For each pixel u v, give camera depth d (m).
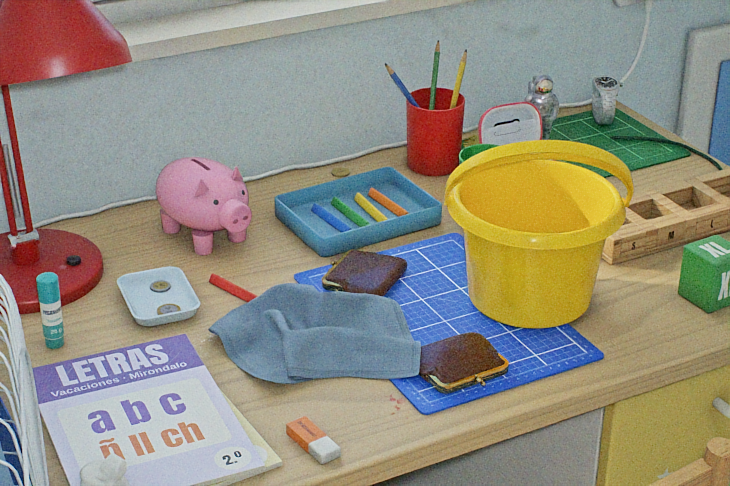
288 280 1.580
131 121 1.696
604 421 1.483
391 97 1.865
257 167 1.813
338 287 1.543
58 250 1.595
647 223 1.633
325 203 1.736
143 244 1.650
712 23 2.085
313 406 1.371
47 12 1.200
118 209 1.727
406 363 1.412
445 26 1.855
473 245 1.468
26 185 1.667
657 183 1.799
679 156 1.862
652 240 1.628
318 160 1.854
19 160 1.536
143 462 1.274
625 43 2.020
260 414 1.359
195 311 1.502
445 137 1.783
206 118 1.744
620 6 1.973
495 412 1.364
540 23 1.929
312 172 1.820
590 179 1.525
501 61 1.926
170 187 1.617
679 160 1.858
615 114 1.980
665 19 2.036
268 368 1.425
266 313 1.479
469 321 1.502
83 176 1.698
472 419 1.354
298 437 1.313
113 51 1.219
